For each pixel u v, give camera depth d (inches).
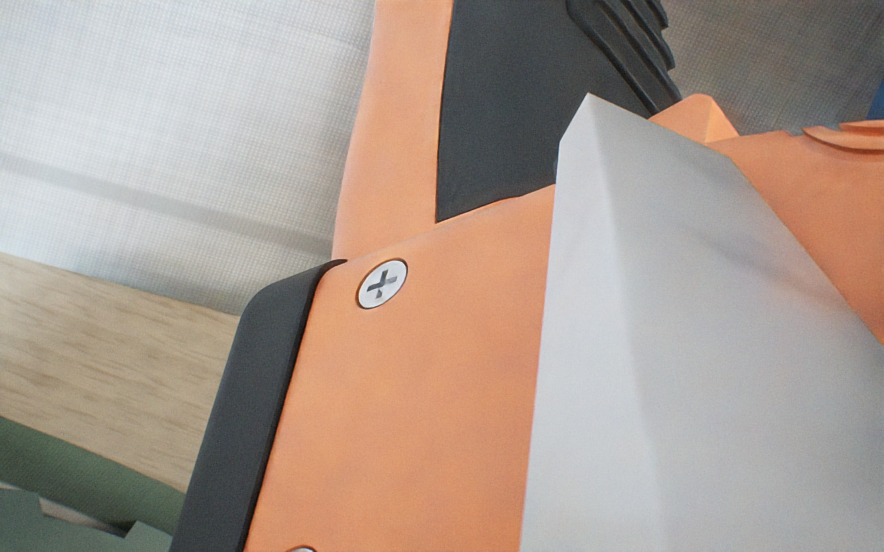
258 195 10.32
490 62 6.28
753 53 9.50
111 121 9.94
